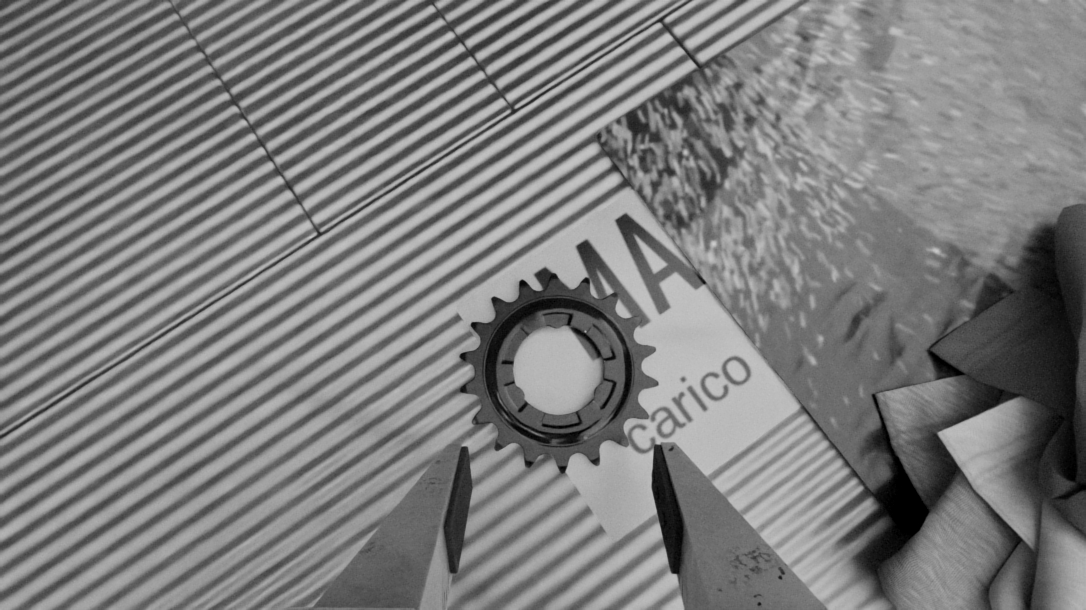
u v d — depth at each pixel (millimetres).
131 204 248
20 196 250
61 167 252
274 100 256
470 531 218
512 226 242
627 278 235
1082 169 238
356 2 265
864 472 216
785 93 248
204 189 249
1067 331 207
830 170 240
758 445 221
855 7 256
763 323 228
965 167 239
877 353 225
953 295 228
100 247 244
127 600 216
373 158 249
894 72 249
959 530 187
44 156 254
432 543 134
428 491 151
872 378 223
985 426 195
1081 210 223
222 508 222
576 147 248
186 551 219
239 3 267
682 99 249
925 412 216
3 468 227
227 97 257
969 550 185
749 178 241
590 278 236
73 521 222
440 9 264
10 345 237
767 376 226
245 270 241
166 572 217
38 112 258
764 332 227
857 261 232
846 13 255
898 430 215
